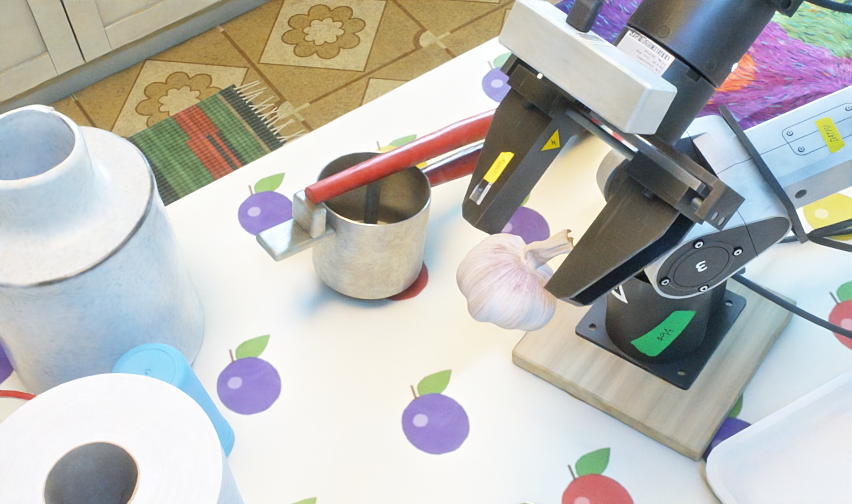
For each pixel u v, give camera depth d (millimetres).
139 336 828
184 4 2173
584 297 635
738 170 755
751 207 736
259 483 830
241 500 625
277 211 985
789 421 819
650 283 781
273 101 2169
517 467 824
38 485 578
